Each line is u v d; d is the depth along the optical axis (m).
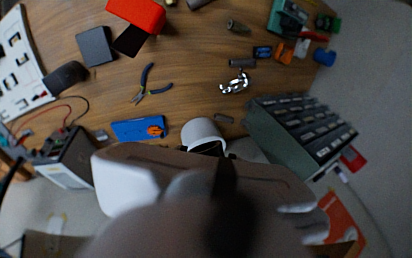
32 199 0.239
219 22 0.244
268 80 0.410
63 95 0.217
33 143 0.235
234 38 0.280
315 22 0.280
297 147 0.276
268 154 0.402
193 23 0.232
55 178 0.213
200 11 0.216
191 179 0.067
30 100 0.159
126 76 0.263
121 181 0.060
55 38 0.132
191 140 0.366
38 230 0.166
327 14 0.259
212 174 0.066
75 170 0.237
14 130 0.166
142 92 0.307
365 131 0.296
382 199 0.199
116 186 0.060
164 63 0.276
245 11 0.235
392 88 0.168
